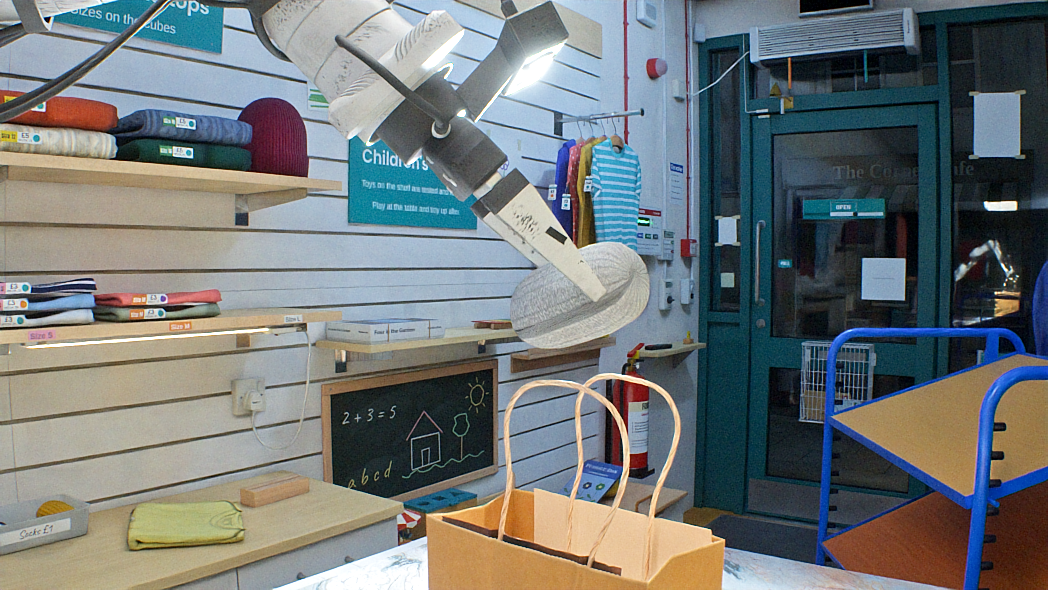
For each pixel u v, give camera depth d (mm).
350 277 2190
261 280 1946
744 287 4024
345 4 454
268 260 1961
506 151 2747
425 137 474
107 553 1348
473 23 2578
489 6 2624
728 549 1277
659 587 487
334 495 1791
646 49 3626
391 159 2291
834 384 2073
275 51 482
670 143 3851
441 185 2473
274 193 1805
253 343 1931
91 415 1584
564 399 3104
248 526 1549
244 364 1911
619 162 2880
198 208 1789
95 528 1477
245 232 1901
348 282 2184
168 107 1708
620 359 3498
